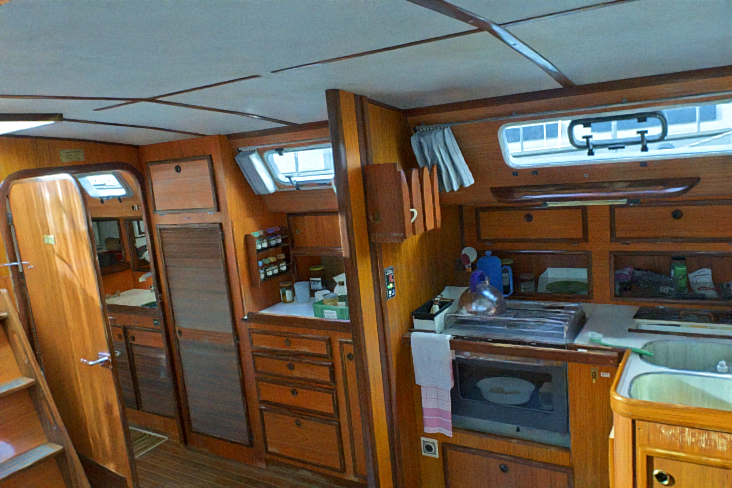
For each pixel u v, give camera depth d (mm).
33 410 2470
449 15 1116
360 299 2065
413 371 2431
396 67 1658
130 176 3525
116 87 1627
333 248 3110
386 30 1223
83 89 1600
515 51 1531
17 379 2437
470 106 2218
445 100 2200
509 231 2755
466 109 2235
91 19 905
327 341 2695
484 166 2395
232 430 3236
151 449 3509
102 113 2189
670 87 1870
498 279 2732
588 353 1963
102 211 3971
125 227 4204
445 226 2737
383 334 2212
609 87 1947
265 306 3117
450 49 1481
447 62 1624
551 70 1751
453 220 2821
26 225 2516
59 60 1185
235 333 3055
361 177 2069
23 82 1392
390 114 2273
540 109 2113
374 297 2155
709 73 1787
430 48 1462
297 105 2218
